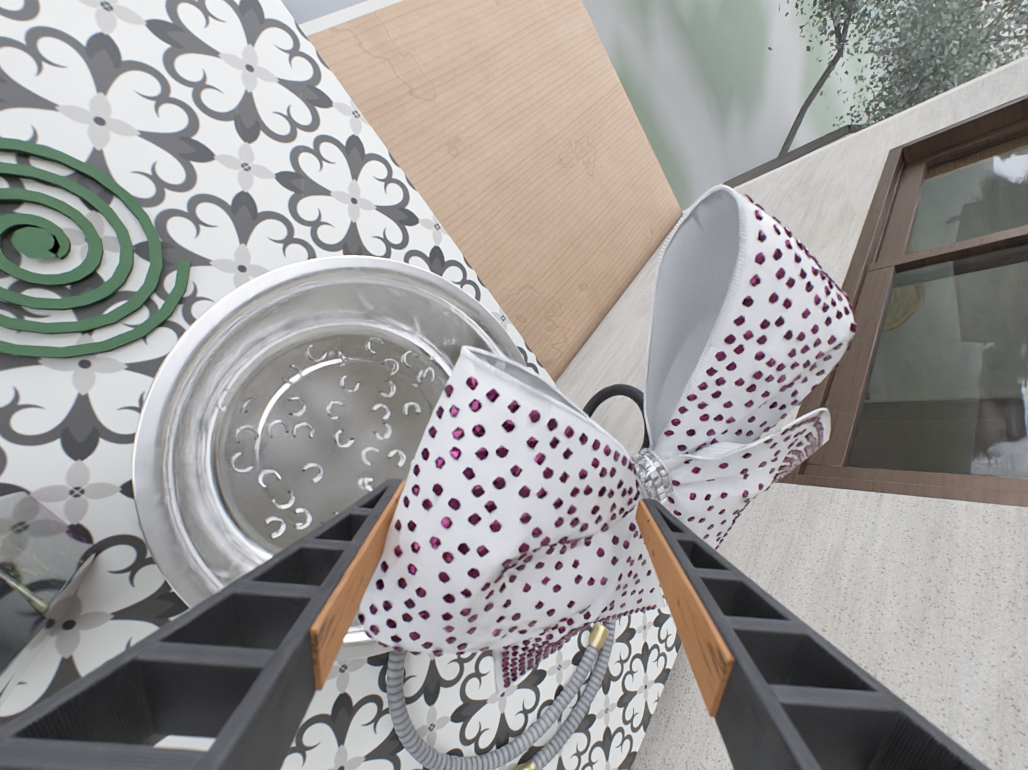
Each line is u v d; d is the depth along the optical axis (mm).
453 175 1282
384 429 305
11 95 204
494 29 1404
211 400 238
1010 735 365
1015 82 1136
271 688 54
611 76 1769
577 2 1662
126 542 220
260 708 52
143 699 58
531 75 1495
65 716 50
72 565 179
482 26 1375
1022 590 425
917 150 1230
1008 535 463
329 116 293
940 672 417
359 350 297
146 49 235
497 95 1399
